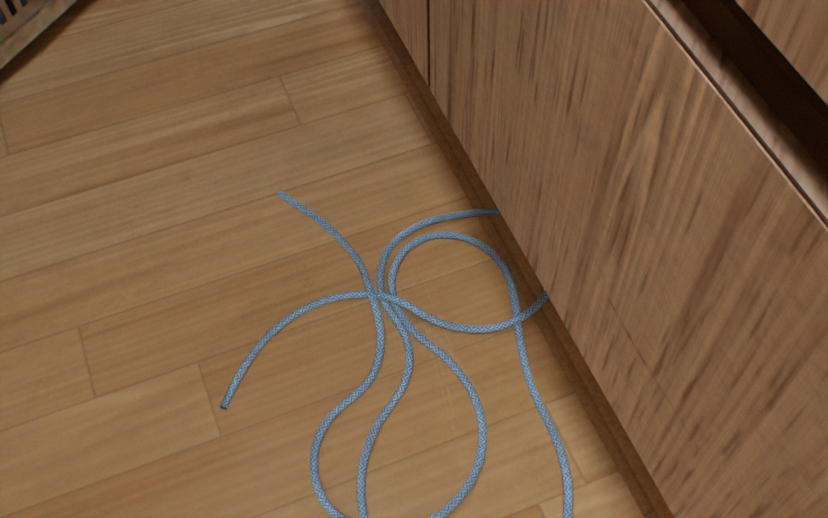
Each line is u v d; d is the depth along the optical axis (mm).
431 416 509
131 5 692
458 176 599
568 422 506
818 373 234
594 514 478
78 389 520
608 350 370
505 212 438
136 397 517
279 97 640
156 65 658
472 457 496
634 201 301
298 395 517
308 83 647
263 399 516
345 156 610
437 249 569
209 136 621
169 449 500
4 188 599
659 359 325
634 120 282
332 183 598
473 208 585
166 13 687
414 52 494
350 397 511
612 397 385
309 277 559
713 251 263
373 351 531
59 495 487
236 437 503
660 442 351
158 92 644
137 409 513
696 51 242
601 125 305
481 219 580
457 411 510
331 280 558
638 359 344
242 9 689
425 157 609
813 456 250
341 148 614
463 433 503
